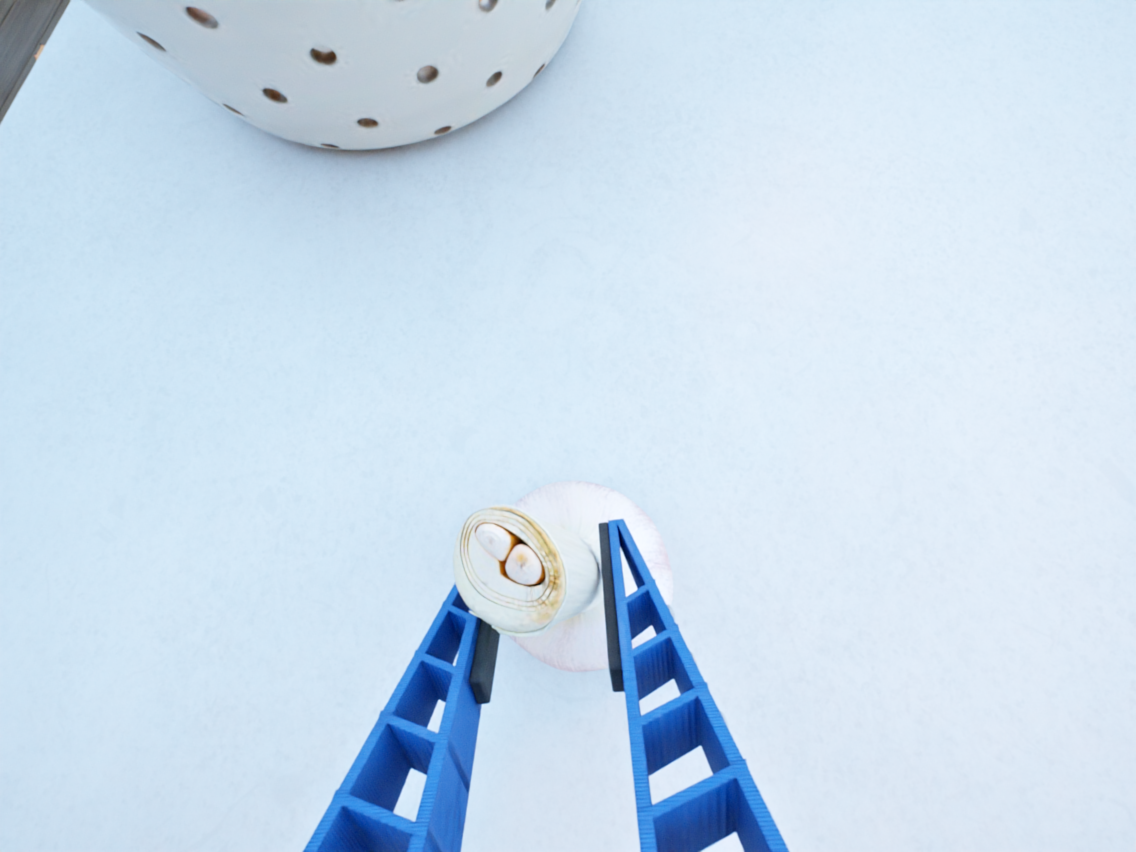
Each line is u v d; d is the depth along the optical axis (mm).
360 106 182
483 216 214
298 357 202
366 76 169
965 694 160
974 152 209
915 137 213
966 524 173
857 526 175
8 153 237
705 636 169
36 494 194
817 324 194
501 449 188
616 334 197
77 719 172
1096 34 221
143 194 227
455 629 85
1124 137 207
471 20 163
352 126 193
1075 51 219
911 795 154
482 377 196
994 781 154
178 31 152
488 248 210
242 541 185
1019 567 169
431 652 77
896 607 168
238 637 176
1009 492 175
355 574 180
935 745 157
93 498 192
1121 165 204
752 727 161
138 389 202
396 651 173
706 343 195
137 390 202
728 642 168
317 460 191
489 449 189
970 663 162
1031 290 193
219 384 201
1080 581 167
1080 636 163
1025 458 177
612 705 165
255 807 163
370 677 171
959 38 224
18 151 237
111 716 172
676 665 71
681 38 233
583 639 137
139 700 173
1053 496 174
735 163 214
